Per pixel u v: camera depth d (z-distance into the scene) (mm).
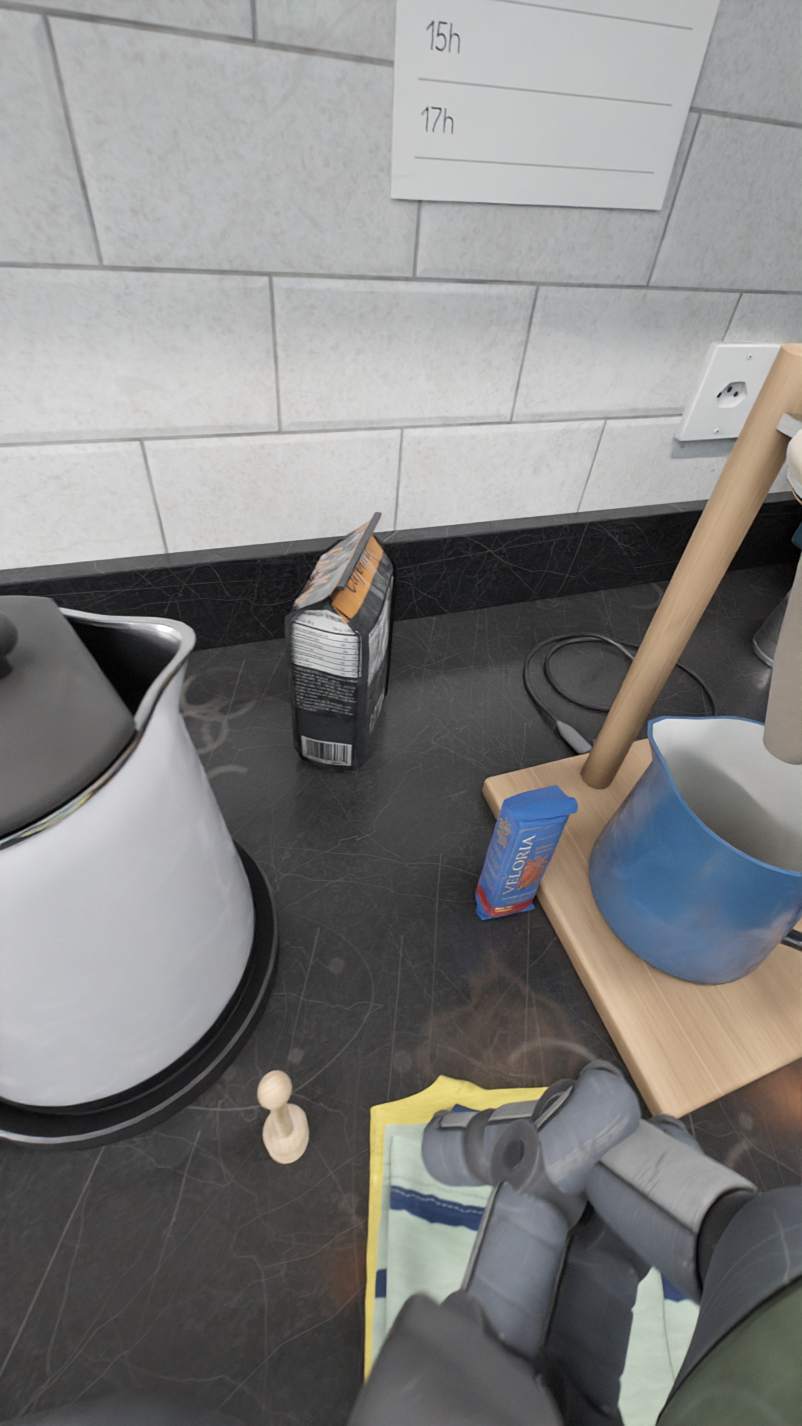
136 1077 277
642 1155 124
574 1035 347
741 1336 80
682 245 464
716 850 292
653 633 355
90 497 443
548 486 580
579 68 366
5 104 301
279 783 451
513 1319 116
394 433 489
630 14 357
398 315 430
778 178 454
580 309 471
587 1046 343
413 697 529
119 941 221
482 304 444
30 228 334
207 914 268
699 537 310
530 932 388
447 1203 275
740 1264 88
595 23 354
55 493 433
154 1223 274
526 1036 344
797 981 363
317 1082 318
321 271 395
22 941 194
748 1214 95
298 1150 283
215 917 276
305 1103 311
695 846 302
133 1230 271
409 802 450
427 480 530
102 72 304
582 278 456
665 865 322
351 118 348
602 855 381
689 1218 108
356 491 514
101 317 372
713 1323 86
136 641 246
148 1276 262
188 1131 299
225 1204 281
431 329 444
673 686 573
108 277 360
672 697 562
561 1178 130
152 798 213
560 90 370
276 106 334
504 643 594
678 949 340
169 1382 241
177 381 411
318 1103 312
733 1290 86
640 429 570
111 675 267
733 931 317
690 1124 321
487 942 380
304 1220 279
